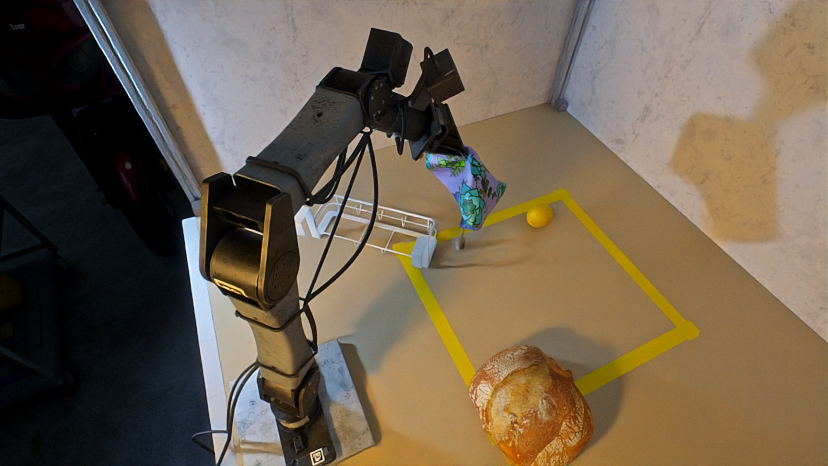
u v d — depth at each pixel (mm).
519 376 681
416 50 993
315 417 690
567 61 1191
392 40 580
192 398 1573
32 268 1742
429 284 893
